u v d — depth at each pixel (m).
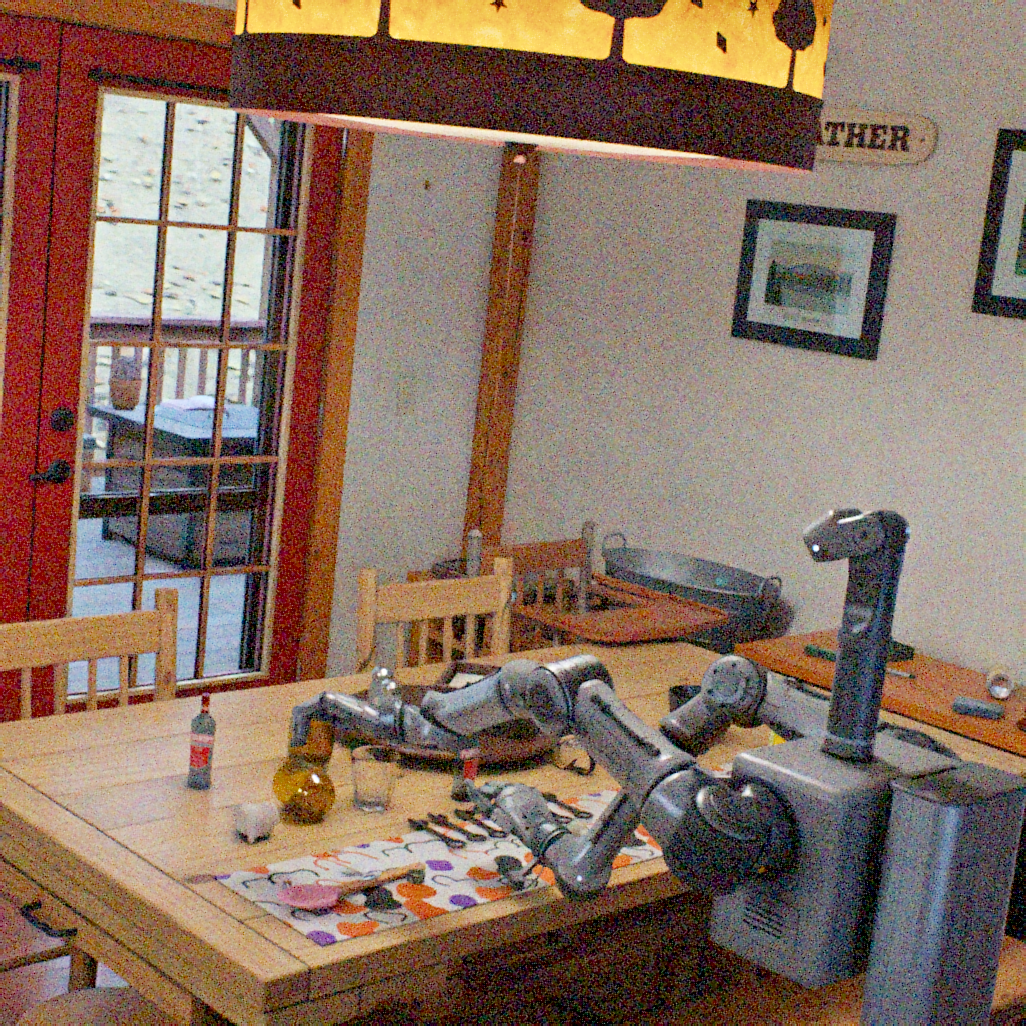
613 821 2.482
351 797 2.918
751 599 4.667
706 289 5.078
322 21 2.394
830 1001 3.063
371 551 5.515
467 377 5.637
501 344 5.588
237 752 3.078
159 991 2.436
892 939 2.007
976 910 2.023
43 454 4.680
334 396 5.269
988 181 4.399
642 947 3.542
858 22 4.657
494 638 4.165
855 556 2.100
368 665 3.893
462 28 2.308
